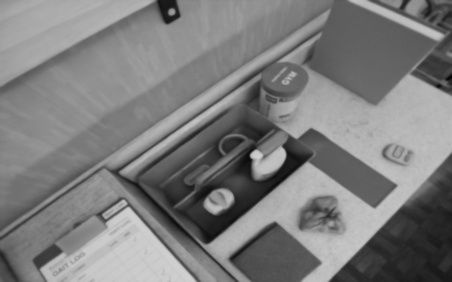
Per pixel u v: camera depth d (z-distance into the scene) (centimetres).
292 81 63.1
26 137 41.3
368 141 74.6
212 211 56.4
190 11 44.0
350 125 77.2
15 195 49.6
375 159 72.1
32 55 24.3
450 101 78.8
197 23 47.3
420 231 142.1
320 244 63.5
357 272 135.4
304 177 71.1
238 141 76.7
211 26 50.4
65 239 50.7
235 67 68.5
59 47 25.4
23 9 21.2
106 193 56.1
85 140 51.4
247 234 65.6
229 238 65.5
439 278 131.5
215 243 65.1
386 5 58.2
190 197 61.1
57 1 22.4
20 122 38.5
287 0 60.4
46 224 53.9
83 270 49.1
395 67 64.3
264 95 67.9
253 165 54.4
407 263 135.7
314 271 61.0
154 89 53.7
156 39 43.9
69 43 25.7
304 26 75.8
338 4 61.5
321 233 64.6
